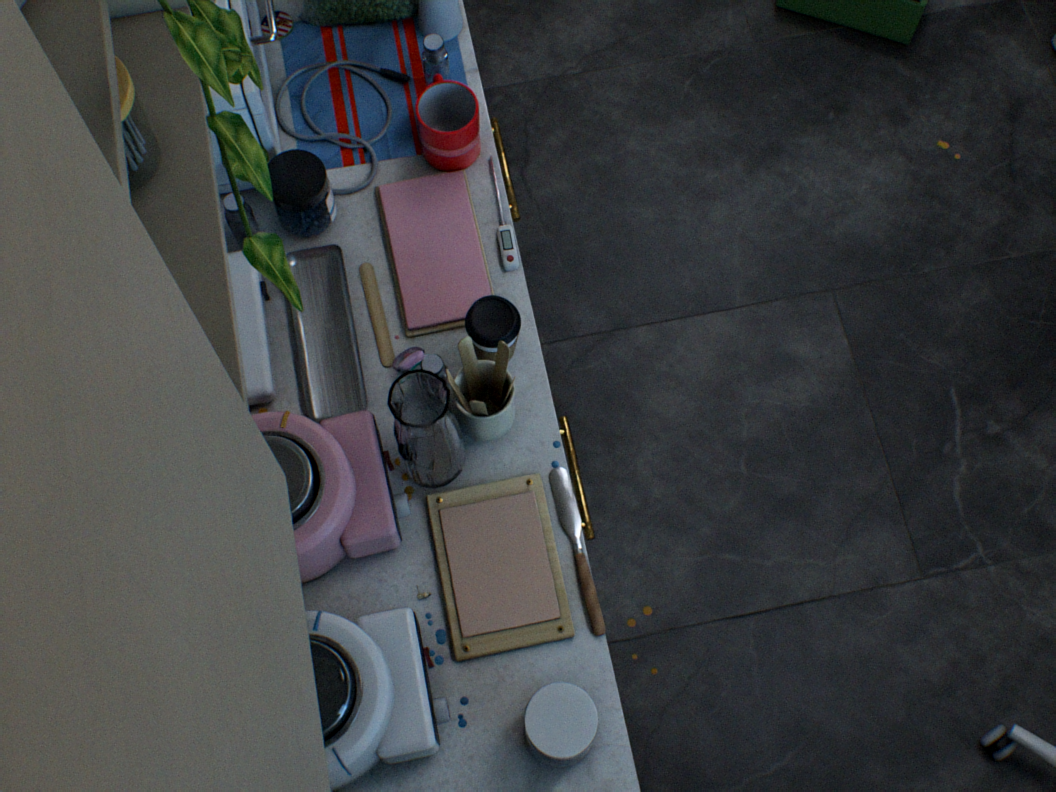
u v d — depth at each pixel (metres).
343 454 1.517
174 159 1.060
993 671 2.423
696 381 2.619
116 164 0.703
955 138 2.821
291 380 1.669
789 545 2.503
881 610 2.461
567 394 2.607
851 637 2.443
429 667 1.516
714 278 2.700
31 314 0.416
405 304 1.688
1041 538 2.512
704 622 2.451
